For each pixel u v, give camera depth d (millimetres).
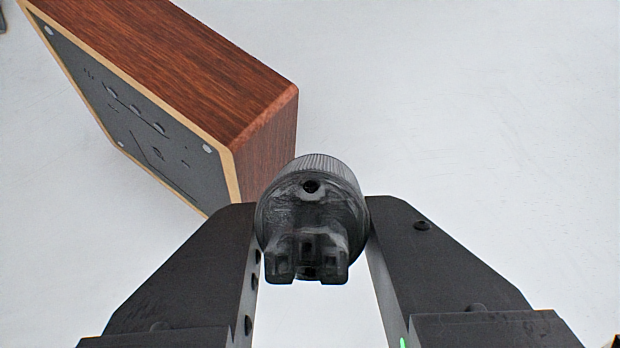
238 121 184
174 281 125
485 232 332
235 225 151
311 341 286
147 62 195
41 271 294
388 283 126
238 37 407
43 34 233
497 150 369
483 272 124
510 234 333
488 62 416
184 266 131
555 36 439
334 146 358
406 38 423
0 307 282
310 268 149
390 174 350
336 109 376
